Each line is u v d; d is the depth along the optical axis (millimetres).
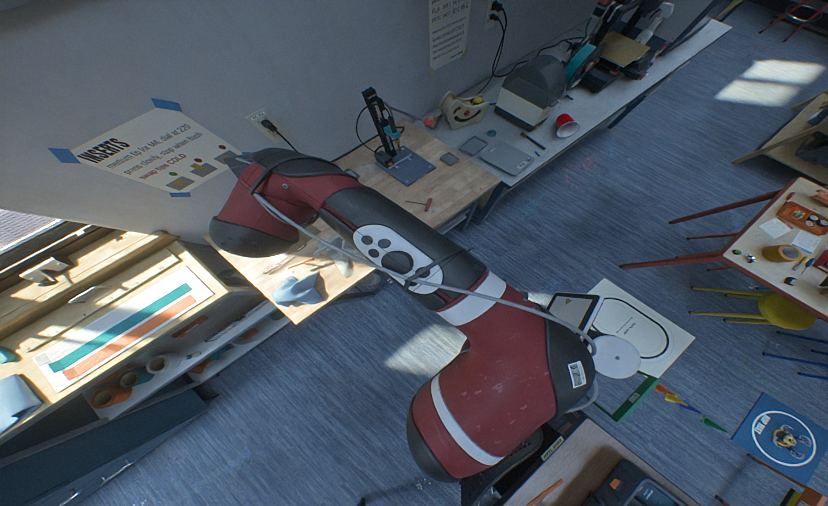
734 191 1828
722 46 2309
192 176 648
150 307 706
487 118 1051
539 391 177
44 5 331
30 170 451
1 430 609
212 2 422
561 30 1193
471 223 1750
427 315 1554
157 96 477
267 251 267
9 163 428
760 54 2276
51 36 354
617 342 322
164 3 392
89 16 359
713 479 1294
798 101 2099
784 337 1511
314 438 1351
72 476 832
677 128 2011
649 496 649
